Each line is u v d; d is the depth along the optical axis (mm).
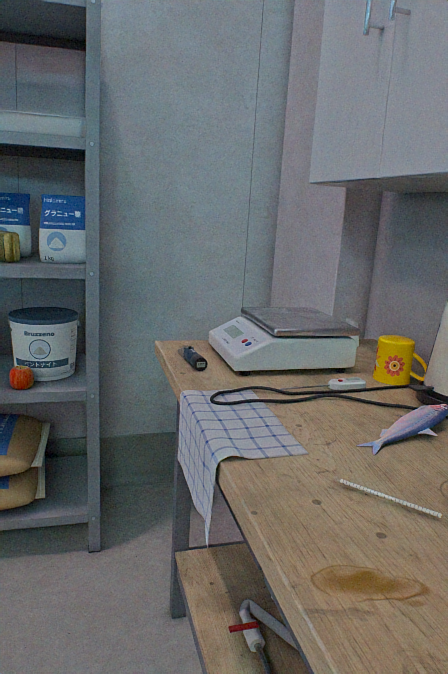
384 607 483
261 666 1126
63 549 1850
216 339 1290
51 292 2045
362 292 1672
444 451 830
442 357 1011
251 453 780
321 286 1731
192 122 2023
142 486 2312
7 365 1889
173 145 2027
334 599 490
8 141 1435
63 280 2045
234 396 1020
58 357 1749
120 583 1701
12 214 1759
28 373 1650
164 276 2153
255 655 1155
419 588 511
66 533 1942
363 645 437
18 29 1711
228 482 712
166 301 2183
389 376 1157
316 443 833
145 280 2136
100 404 2221
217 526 2051
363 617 469
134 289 2133
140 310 2163
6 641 1435
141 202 2050
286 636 1190
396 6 1004
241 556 1497
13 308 2020
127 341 2182
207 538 791
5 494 1733
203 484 837
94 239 1567
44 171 1923
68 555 1820
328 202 1673
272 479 711
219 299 2246
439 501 678
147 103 1960
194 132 2036
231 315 2281
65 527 1979
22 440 1797
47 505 1836
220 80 2011
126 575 1740
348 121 1199
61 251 1664
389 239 1569
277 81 2071
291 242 1973
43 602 1592
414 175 973
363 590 503
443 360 1008
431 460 796
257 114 2084
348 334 1189
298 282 1914
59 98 1872
